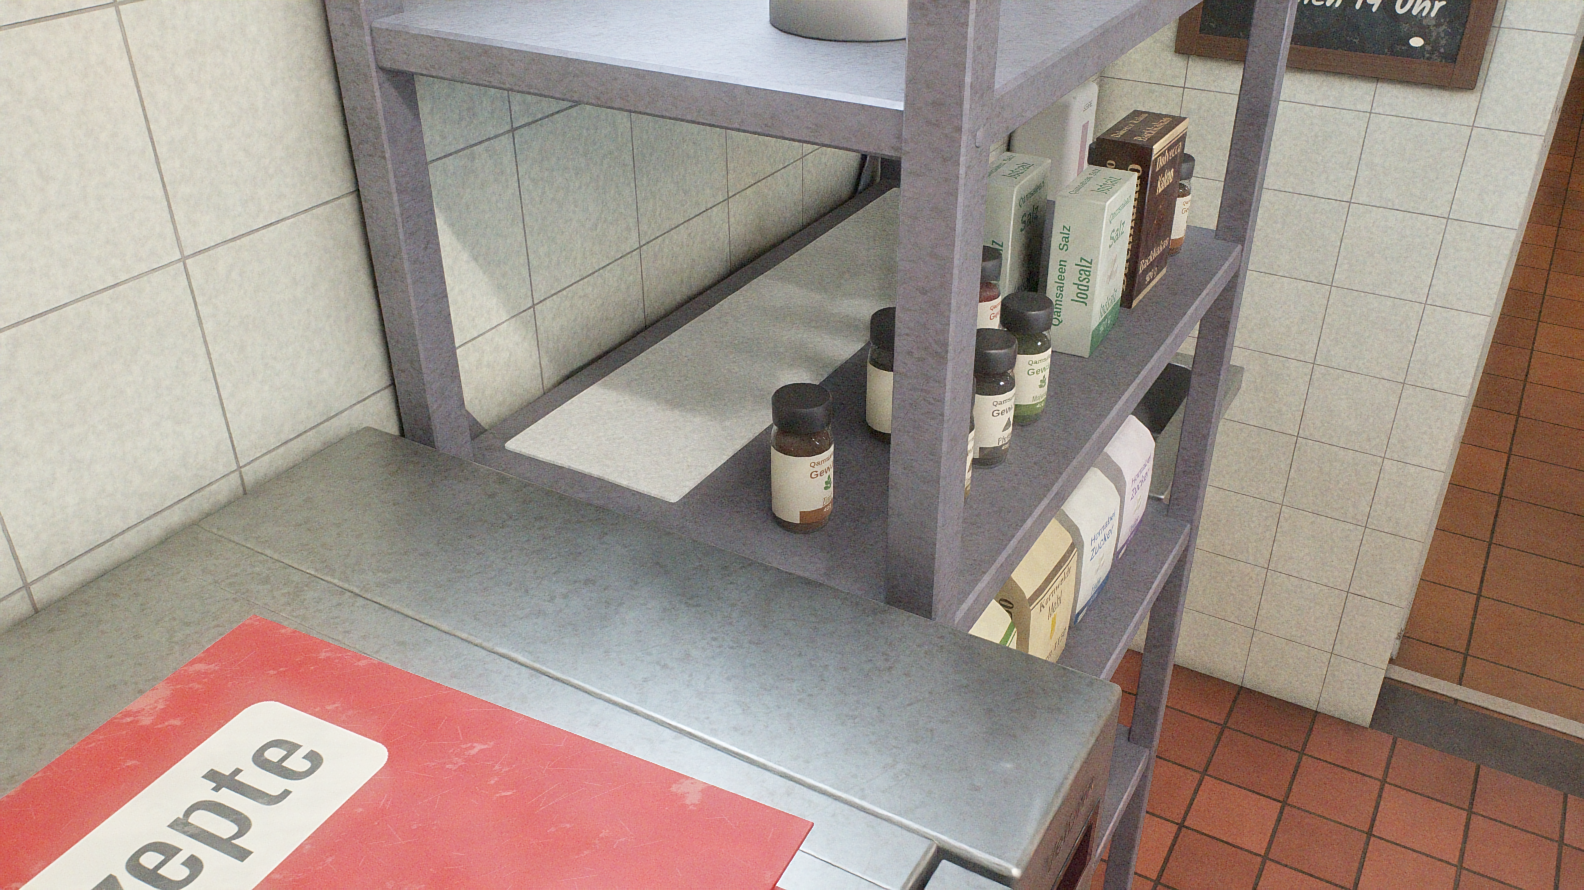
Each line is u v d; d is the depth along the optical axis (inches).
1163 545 60.11
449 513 32.85
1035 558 48.80
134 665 27.84
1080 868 27.90
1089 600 55.38
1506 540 123.22
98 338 29.59
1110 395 43.02
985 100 25.18
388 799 21.82
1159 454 71.69
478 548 31.53
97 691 27.13
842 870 22.98
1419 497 90.94
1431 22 76.80
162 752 22.80
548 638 28.56
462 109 37.65
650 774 22.29
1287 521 96.95
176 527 32.76
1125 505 57.03
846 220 56.64
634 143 45.22
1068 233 43.52
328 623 29.04
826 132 26.49
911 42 24.48
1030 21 31.32
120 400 30.48
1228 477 97.80
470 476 34.37
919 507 29.47
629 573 30.62
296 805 21.71
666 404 42.36
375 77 32.27
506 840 21.04
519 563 30.99
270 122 32.09
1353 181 83.77
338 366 36.06
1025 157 46.47
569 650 28.21
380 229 34.67
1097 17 31.66
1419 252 83.66
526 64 29.73
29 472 28.98
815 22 29.61
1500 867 89.48
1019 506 37.30
